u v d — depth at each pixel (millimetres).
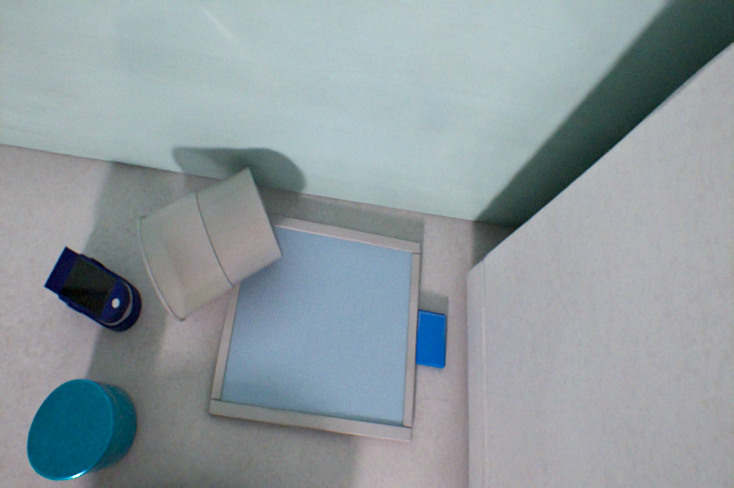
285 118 292
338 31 223
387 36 223
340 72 249
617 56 221
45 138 340
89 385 276
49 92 286
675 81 231
